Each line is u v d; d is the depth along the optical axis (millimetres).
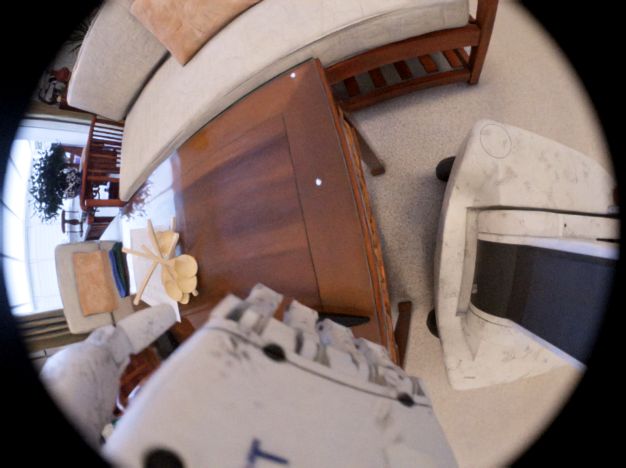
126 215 551
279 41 403
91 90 603
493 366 270
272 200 271
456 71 501
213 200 324
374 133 732
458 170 333
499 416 470
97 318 1086
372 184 748
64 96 971
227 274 316
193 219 352
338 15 336
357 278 226
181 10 382
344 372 51
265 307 77
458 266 361
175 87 637
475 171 302
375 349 91
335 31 355
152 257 317
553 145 206
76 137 1496
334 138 230
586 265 90
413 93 650
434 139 636
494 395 506
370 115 732
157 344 365
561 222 175
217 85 499
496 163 274
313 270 250
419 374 673
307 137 245
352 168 227
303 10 367
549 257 147
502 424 450
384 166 724
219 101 523
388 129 707
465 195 346
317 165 241
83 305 972
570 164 189
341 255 233
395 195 713
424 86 583
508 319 208
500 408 477
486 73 499
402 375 68
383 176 728
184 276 330
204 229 337
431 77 547
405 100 667
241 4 413
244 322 59
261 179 278
